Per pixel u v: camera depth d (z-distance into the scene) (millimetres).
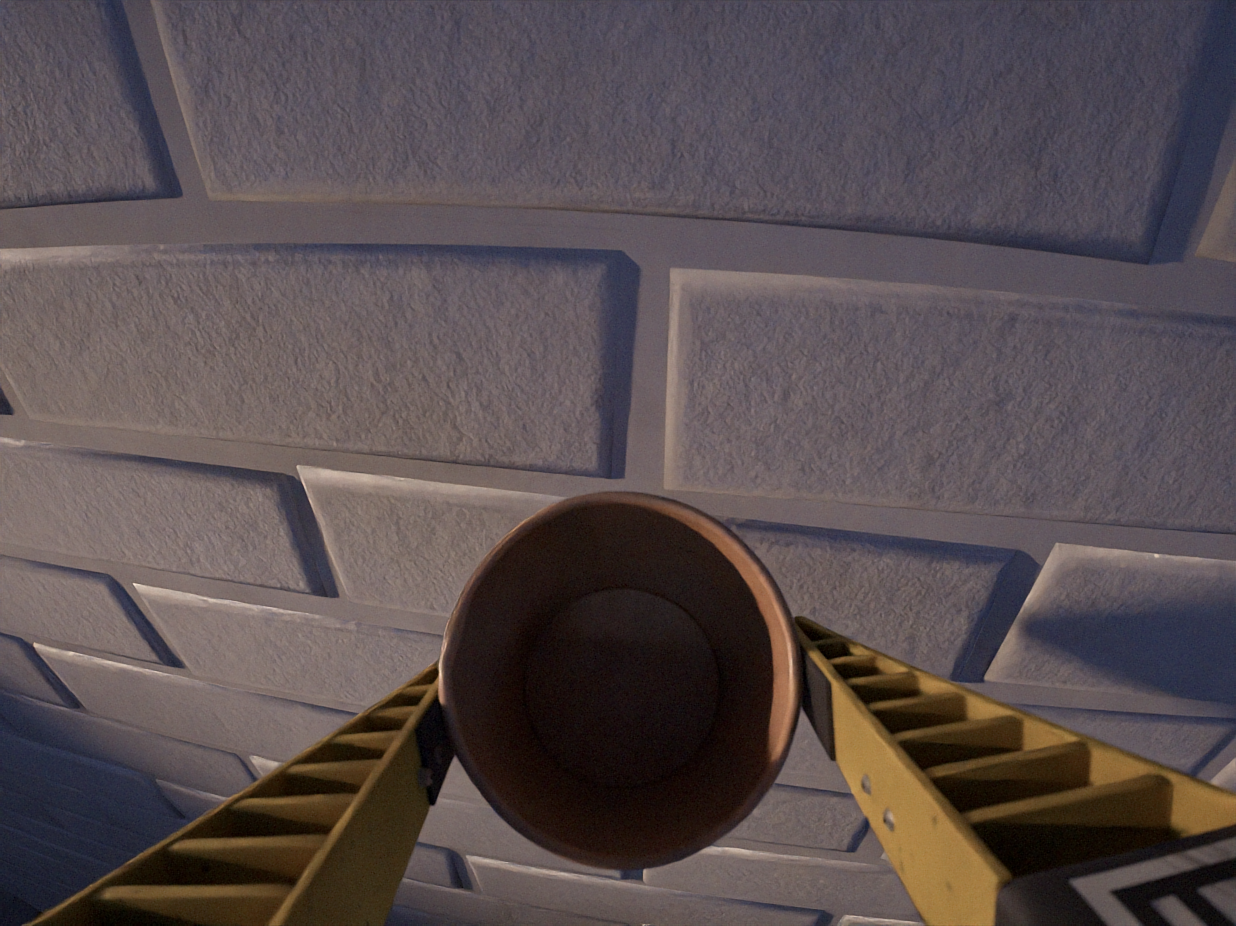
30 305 192
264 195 159
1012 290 146
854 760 96
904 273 148
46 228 176
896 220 139
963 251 142
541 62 131
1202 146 120
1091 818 65
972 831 63
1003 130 124
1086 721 231
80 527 259
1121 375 150
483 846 387
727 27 122
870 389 164
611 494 126
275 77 140
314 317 178
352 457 211
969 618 206
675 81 129
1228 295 136
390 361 183
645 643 175
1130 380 150
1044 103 119
